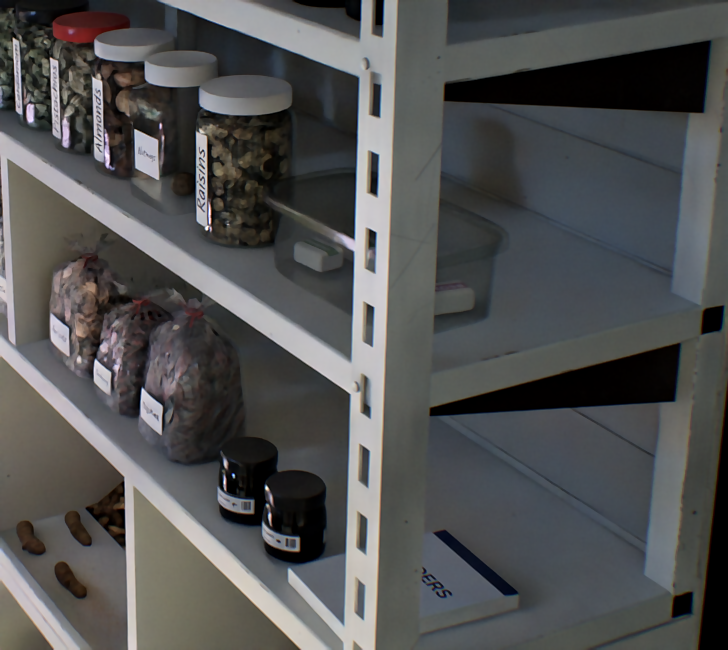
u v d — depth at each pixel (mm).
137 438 1450
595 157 1223
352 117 1521
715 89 1071
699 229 1104
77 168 1458
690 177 1104
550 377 1094
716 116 1074
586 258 1206
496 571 1224
